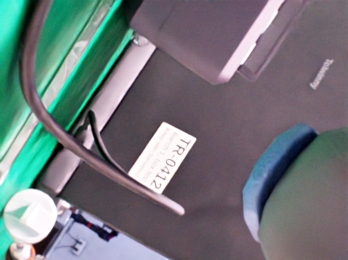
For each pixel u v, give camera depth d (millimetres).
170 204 233
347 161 54
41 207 370
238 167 437
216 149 446
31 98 169
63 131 186
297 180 56
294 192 56
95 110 465
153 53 489
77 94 364
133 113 469
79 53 230
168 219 429
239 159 440
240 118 453
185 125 458
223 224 422
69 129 474
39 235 366
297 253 55
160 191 439
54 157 451
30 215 349
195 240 420
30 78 161
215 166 440
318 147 57
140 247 7698
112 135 464
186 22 292
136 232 429
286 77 461
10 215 364
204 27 292
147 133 460
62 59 230
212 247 417
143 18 293
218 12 291
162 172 445
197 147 449
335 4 481
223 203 428
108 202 442
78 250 7473
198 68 298
